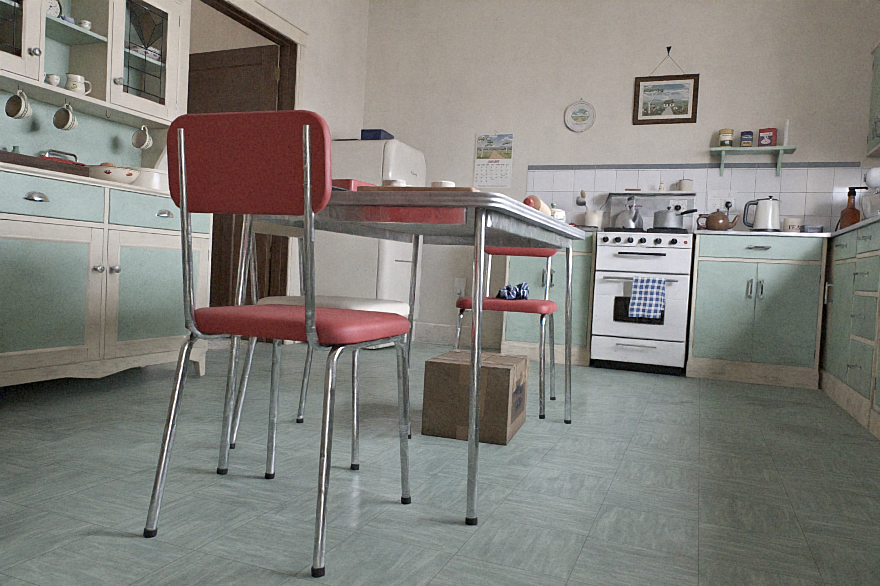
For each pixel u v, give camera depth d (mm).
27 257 2335
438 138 5184
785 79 4278
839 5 4160
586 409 2863
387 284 4475
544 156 4873
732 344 3951
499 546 1375
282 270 4569
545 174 4864
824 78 4196
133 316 2790
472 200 1454
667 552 1389
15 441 1944
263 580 1175
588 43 4743
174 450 1937
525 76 4918
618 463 2045
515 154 4954
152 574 1176
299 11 4510
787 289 3838
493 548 1364
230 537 1350
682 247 3955
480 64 5048
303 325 1265
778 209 4018
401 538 1390
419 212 1540
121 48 2868
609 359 4123
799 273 3814
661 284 3934
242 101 4648
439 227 2262
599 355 4146
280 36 4361
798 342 3821
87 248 2561
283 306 1537
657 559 1352
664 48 4551
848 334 3217
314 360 3900
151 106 3041
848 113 4150
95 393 2665
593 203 4737
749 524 1578
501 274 5007
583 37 4755
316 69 4746
